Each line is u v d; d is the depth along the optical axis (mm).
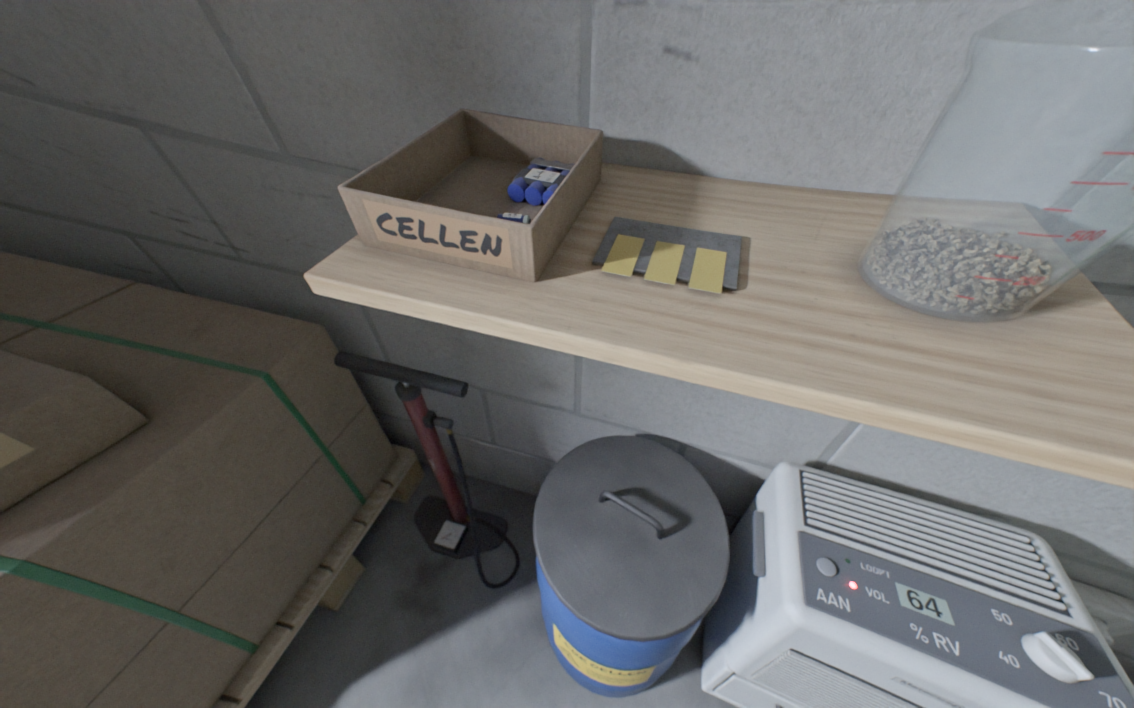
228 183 735
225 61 590
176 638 745
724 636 847
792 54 407
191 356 769
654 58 436
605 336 303
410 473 1204
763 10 394
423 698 954
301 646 1019
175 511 679
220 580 780
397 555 1137
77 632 627
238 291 946
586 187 427
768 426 750
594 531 703
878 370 286
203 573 748
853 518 663
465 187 449
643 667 727
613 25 429
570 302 329
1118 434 259
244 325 825
